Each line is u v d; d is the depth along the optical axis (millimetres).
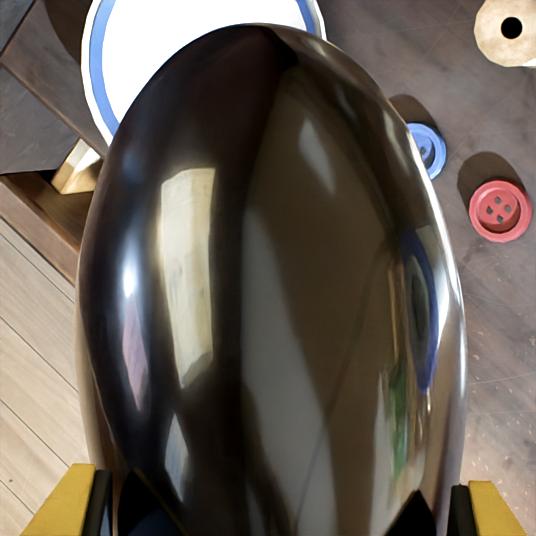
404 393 177
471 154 570
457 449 187
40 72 642
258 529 162
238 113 200
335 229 185
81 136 638
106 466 180
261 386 169
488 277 572
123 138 212
